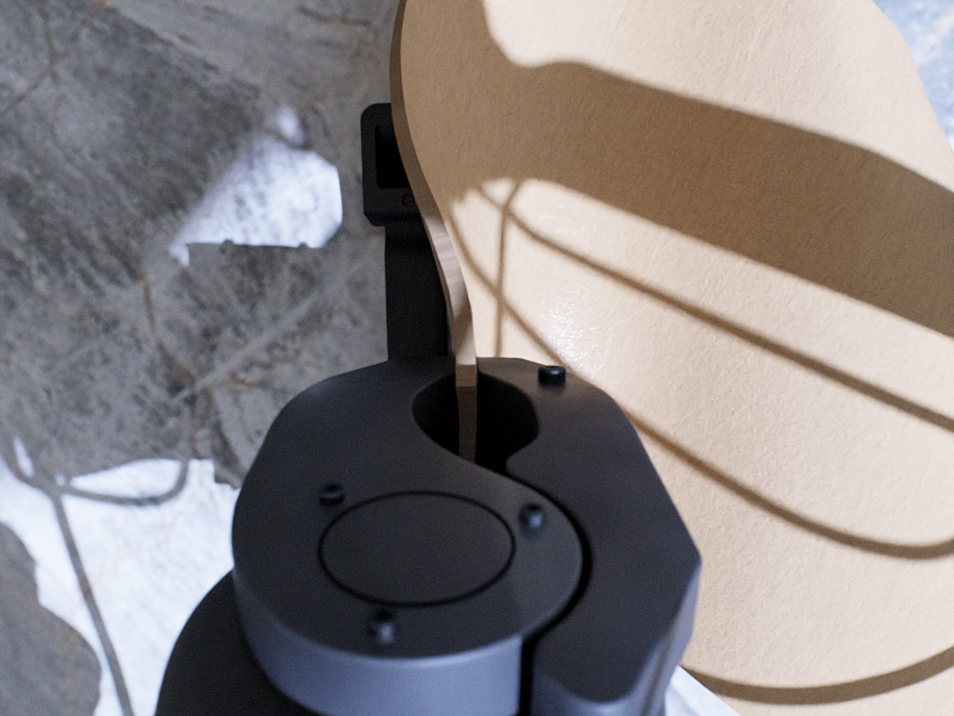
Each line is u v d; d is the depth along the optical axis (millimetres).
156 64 274
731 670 236
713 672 238
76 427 274
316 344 272
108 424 274
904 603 221
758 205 242
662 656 83
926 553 221
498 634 82
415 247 257
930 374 226
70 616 273
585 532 101
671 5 260
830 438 229
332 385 150
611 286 265
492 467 168
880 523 223
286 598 86
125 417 273
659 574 92
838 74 235
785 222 238
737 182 246
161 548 273
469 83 247
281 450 120
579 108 266
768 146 242
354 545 96
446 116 233
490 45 256
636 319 262
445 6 247
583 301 265
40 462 274
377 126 247
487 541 98
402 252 256
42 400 274
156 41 274
